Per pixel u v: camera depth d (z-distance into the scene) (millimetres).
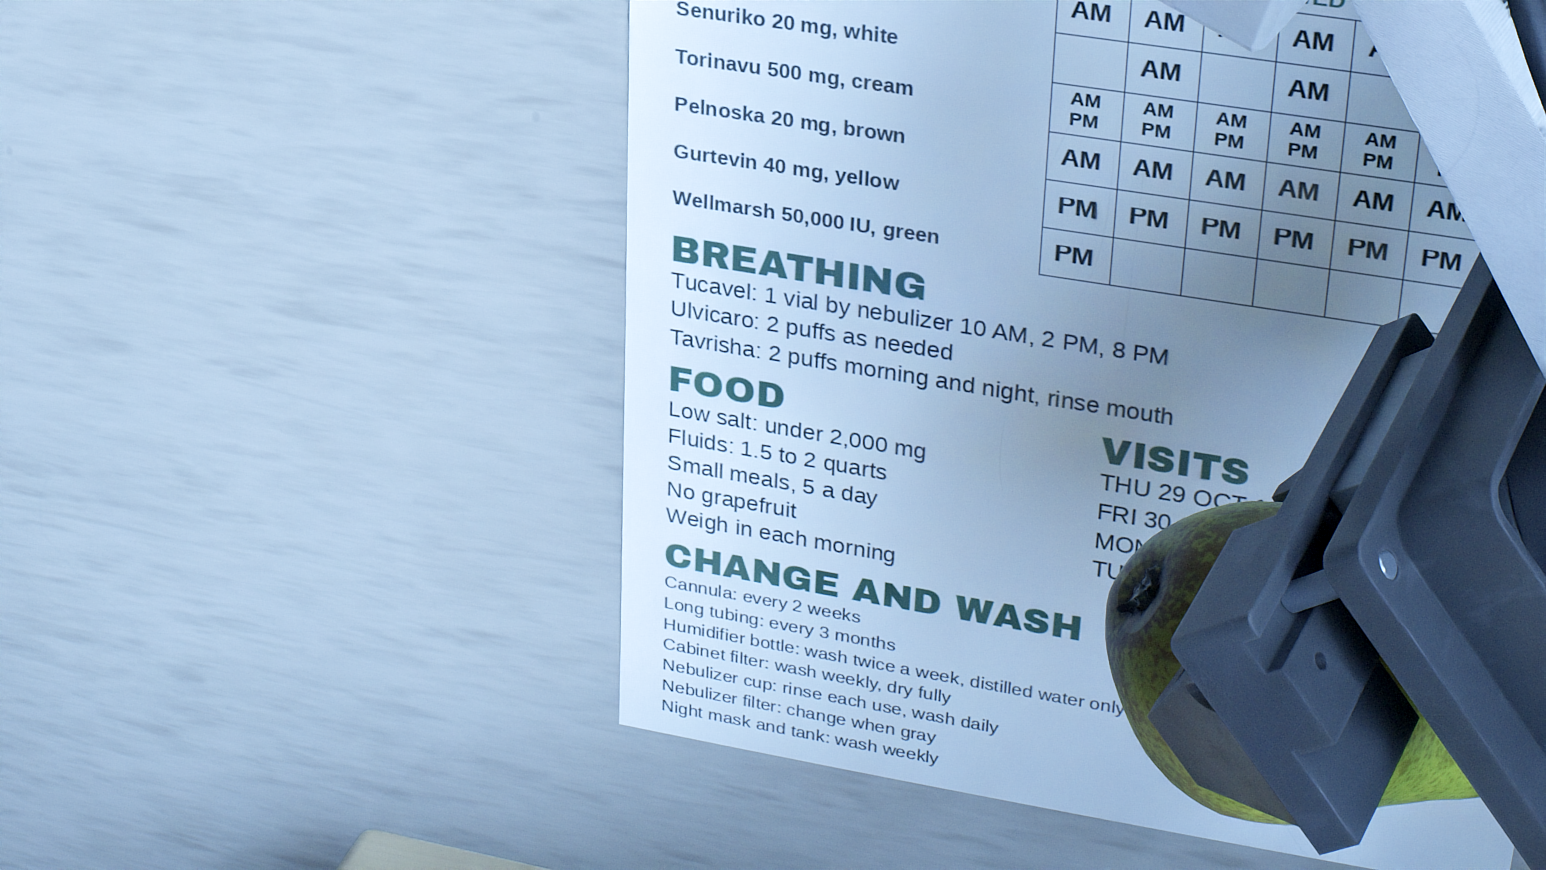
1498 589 481
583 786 795
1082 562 720
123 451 812
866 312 718
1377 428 519
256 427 793
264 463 796
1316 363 681
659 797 788
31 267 802
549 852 807
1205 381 693
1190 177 678
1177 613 548
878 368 722
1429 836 711
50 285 802
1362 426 523
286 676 818
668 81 716
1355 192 665
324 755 823
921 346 716
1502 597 481
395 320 767
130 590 827
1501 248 493
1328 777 495
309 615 808
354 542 795
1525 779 485
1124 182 684
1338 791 495
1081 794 741
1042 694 736
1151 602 556
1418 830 711
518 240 746
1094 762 737
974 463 721
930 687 746
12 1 776
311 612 808
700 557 757
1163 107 674
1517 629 482
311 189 763
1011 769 746
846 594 746
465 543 782
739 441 742
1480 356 519
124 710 843
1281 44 660
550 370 755
